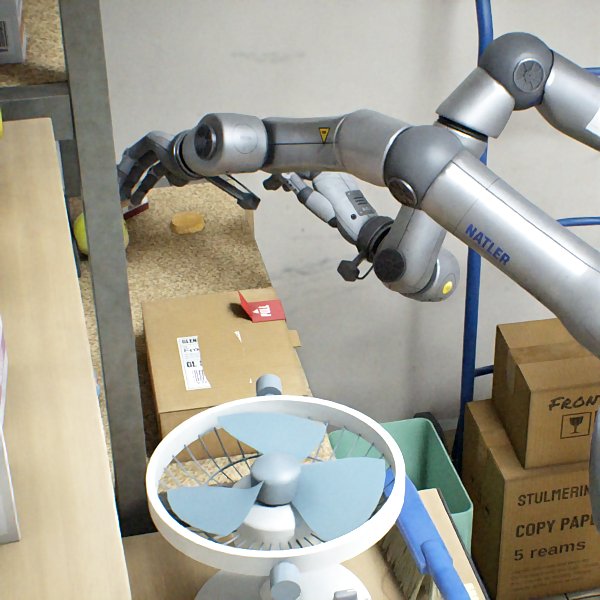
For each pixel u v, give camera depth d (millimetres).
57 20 1493
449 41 2589
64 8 1298
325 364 2906
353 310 2852
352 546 1306
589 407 2541
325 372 2917
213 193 2251
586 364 2560
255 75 2534
